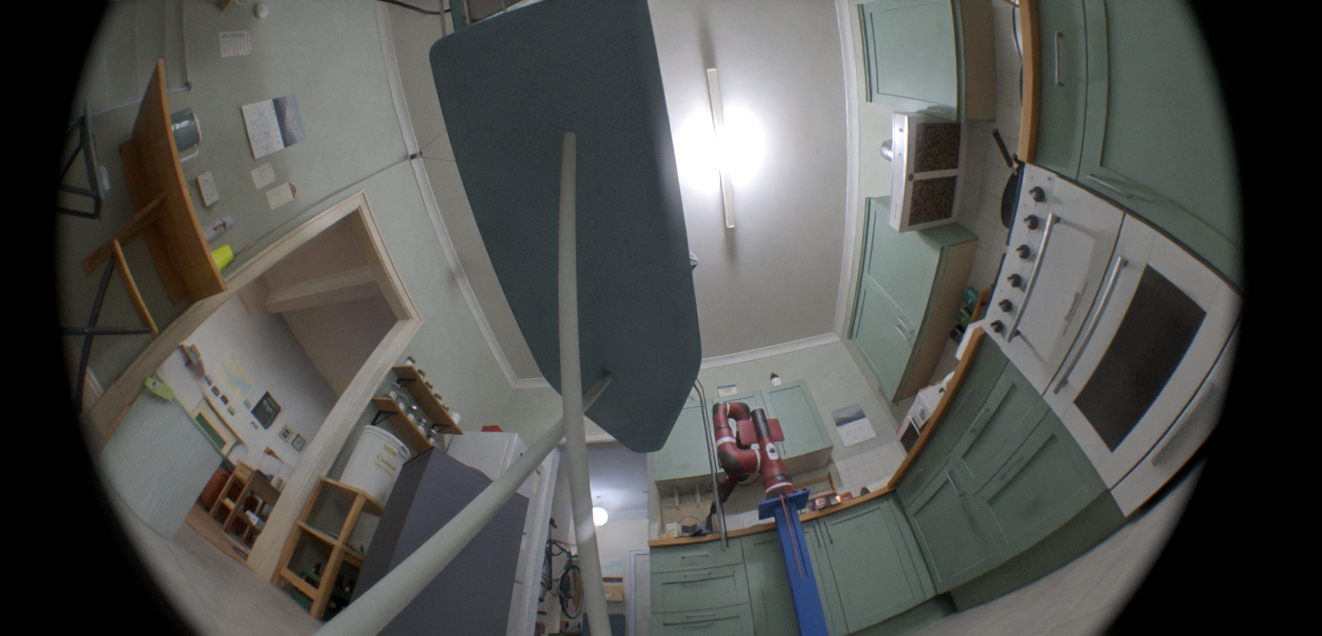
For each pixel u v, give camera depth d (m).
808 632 0.694
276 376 2.912
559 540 3.436
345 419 1.349
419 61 2.118
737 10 2.059
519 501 1.238
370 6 1.739
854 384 2.784
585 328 0.715
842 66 2.215
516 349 3.384
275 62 1.010
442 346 2.525
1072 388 0.413
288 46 1.078
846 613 0.884
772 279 3.049
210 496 0.631
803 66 2.232
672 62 2.238
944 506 0.917
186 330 0.524
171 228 0.425
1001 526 0.550
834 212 2.766
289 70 1.129
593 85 0.507
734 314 3.212
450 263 2.854
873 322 2.115
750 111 2.397
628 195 0.590
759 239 2.867
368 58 1.829
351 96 1.703
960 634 0.316
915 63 1.210
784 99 2.351
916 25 1.097
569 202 0.463
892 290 1.843
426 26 1.996
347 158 1.704
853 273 2.919
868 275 2.123
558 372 0.775
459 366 2.696
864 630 0.789
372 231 1.908
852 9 1.905
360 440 1.275
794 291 3.117
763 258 2.949
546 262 0.644
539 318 0.703
